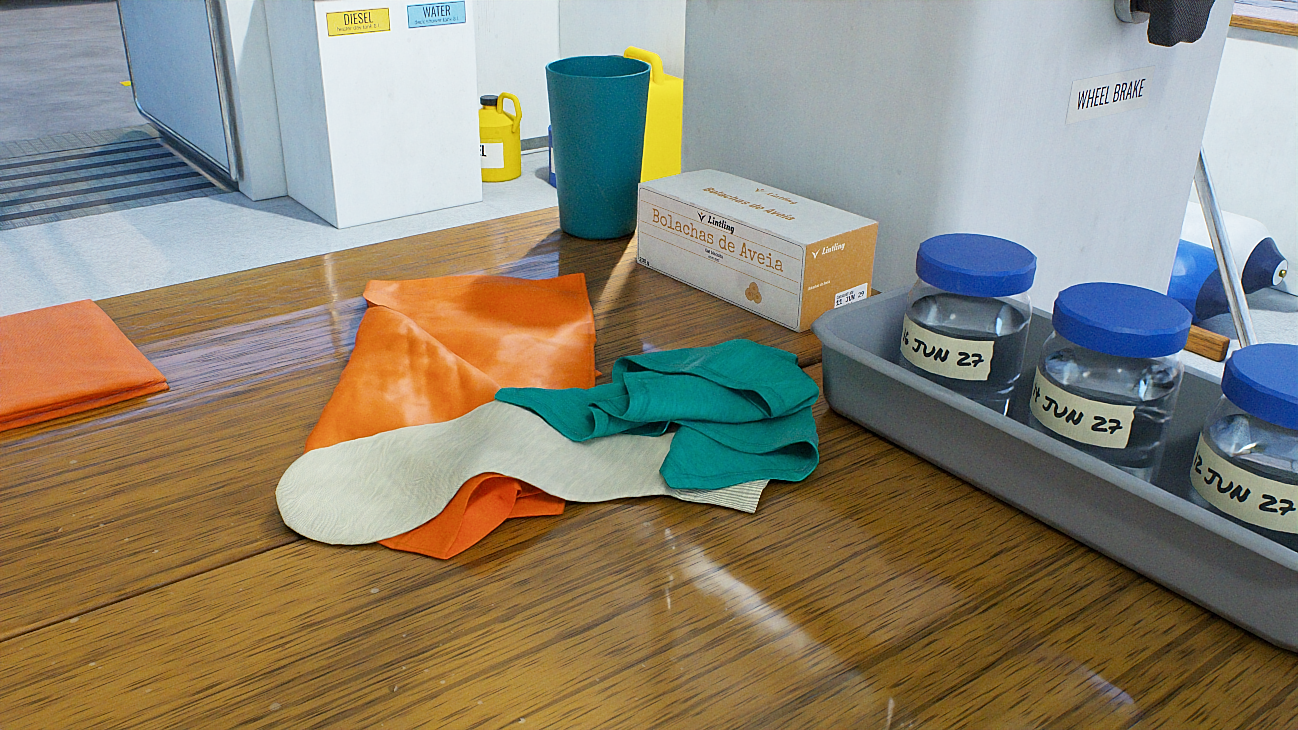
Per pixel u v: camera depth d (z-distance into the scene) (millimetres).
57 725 416
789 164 876
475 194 3320
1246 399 471
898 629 474
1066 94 792
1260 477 472
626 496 555
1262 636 468
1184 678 451
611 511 548
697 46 927
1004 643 467
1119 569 514
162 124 3774
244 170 3305
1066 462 515
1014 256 593
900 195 796
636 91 837
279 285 792
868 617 480
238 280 799
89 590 486
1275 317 2678
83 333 697
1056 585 503
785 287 733
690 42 933
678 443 584
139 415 623
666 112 3106
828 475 581
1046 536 536
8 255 2888
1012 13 726
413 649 457
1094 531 517
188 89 3448
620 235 887
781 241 724
